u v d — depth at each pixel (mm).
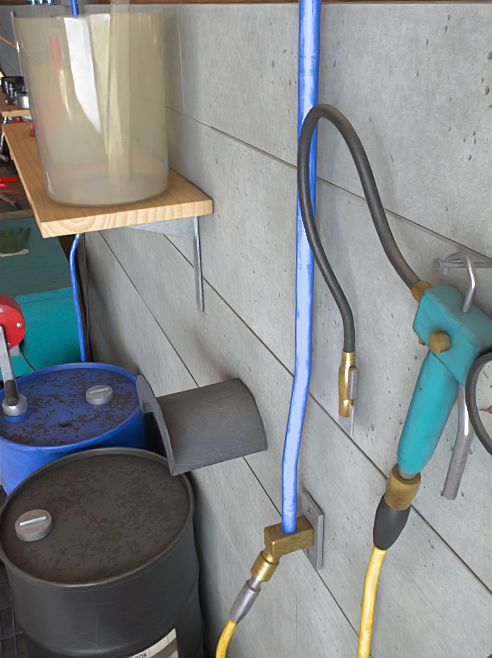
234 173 827
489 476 463
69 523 1304
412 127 468
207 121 885
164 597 1262
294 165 660
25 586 1200
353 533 698
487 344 380
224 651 821
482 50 391
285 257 727
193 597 1386
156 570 1218
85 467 1461
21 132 1439
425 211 473
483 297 433
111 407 1674
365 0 660
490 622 496
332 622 806
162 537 1266
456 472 441
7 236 2409
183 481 1402
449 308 404
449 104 427
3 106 2587
